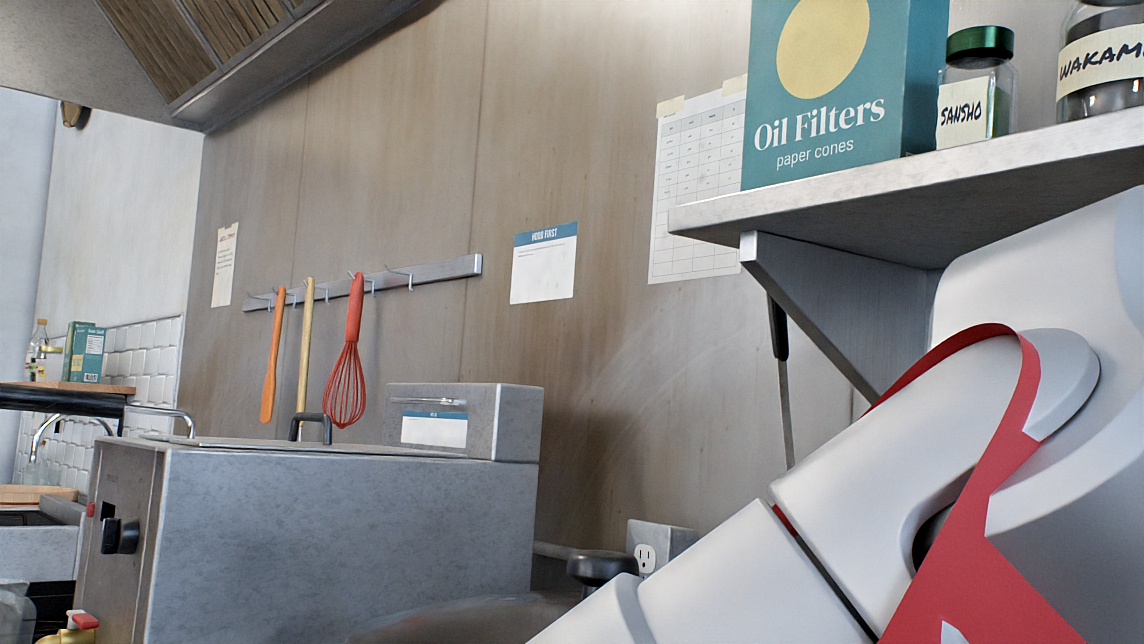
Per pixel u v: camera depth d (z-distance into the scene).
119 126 3.635
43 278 4.496
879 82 0.779
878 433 0.173
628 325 1.231
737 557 0.172
